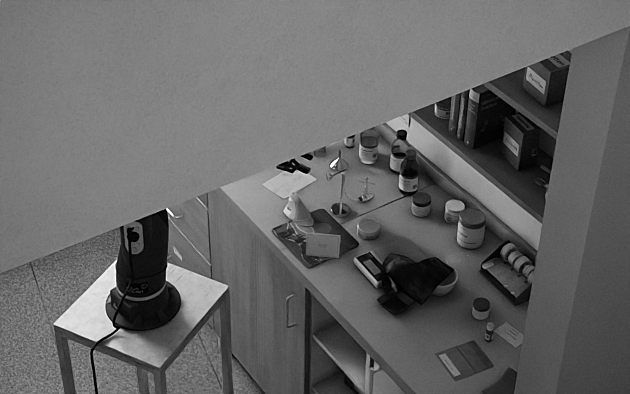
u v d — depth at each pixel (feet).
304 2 5.346
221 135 5.486
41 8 4.601
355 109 5.914
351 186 12.963
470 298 11.700
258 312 13.394
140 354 11.050
